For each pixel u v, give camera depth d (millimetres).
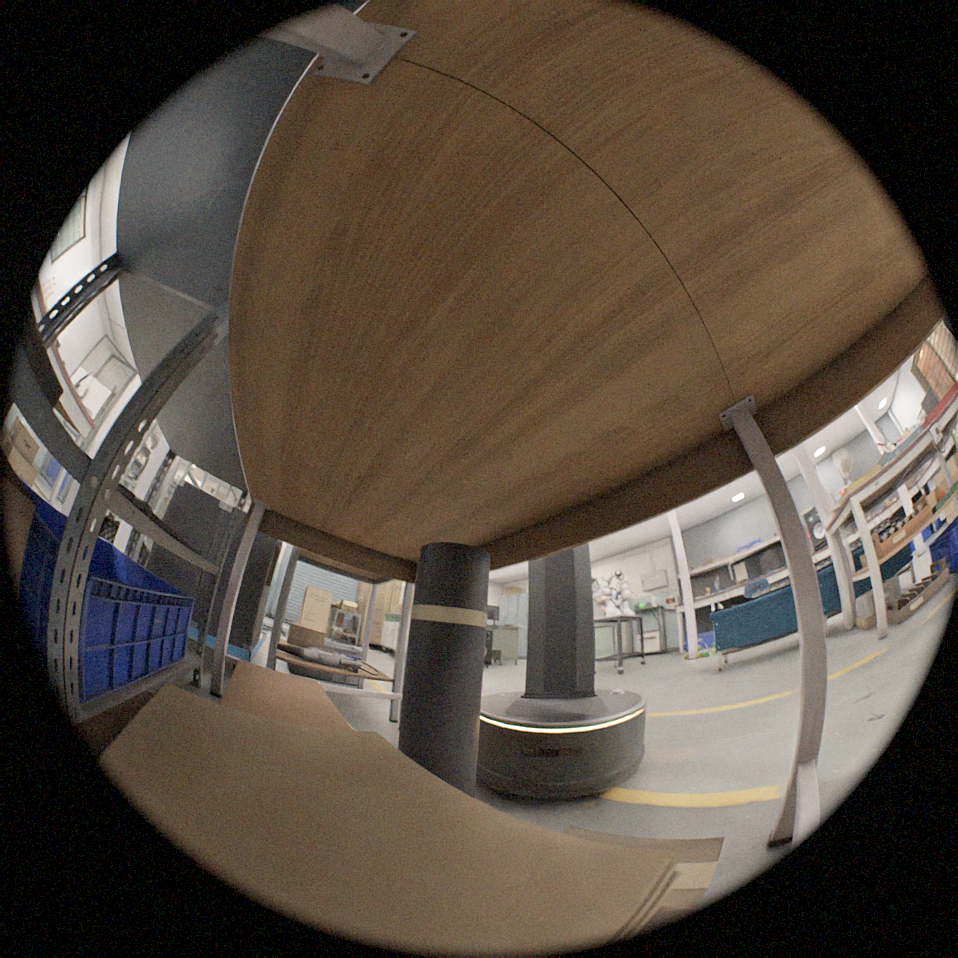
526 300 285
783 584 1133
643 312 273
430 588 412
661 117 75
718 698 741
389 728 772
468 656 361
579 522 646
